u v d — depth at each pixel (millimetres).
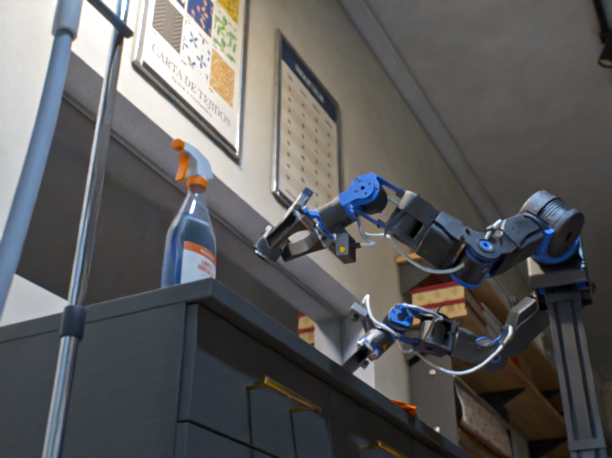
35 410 1122
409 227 1363
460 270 1359
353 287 2751
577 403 1449
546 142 4329
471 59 3744
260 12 2569
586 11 3466
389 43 3631
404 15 3495
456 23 3536
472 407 3120
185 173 1248
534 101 4017
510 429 3568
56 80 989
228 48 2289
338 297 2751
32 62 1540
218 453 1034
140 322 1100
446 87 3926
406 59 3747
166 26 2007
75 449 1056
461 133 4262
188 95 2027
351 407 1440
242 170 2214
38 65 1553
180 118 1982
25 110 1492
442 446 1779
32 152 924
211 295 1064
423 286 3420
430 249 1362
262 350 1197
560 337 1524
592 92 3952
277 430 1183
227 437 1071
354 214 1417
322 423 1321
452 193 4333
